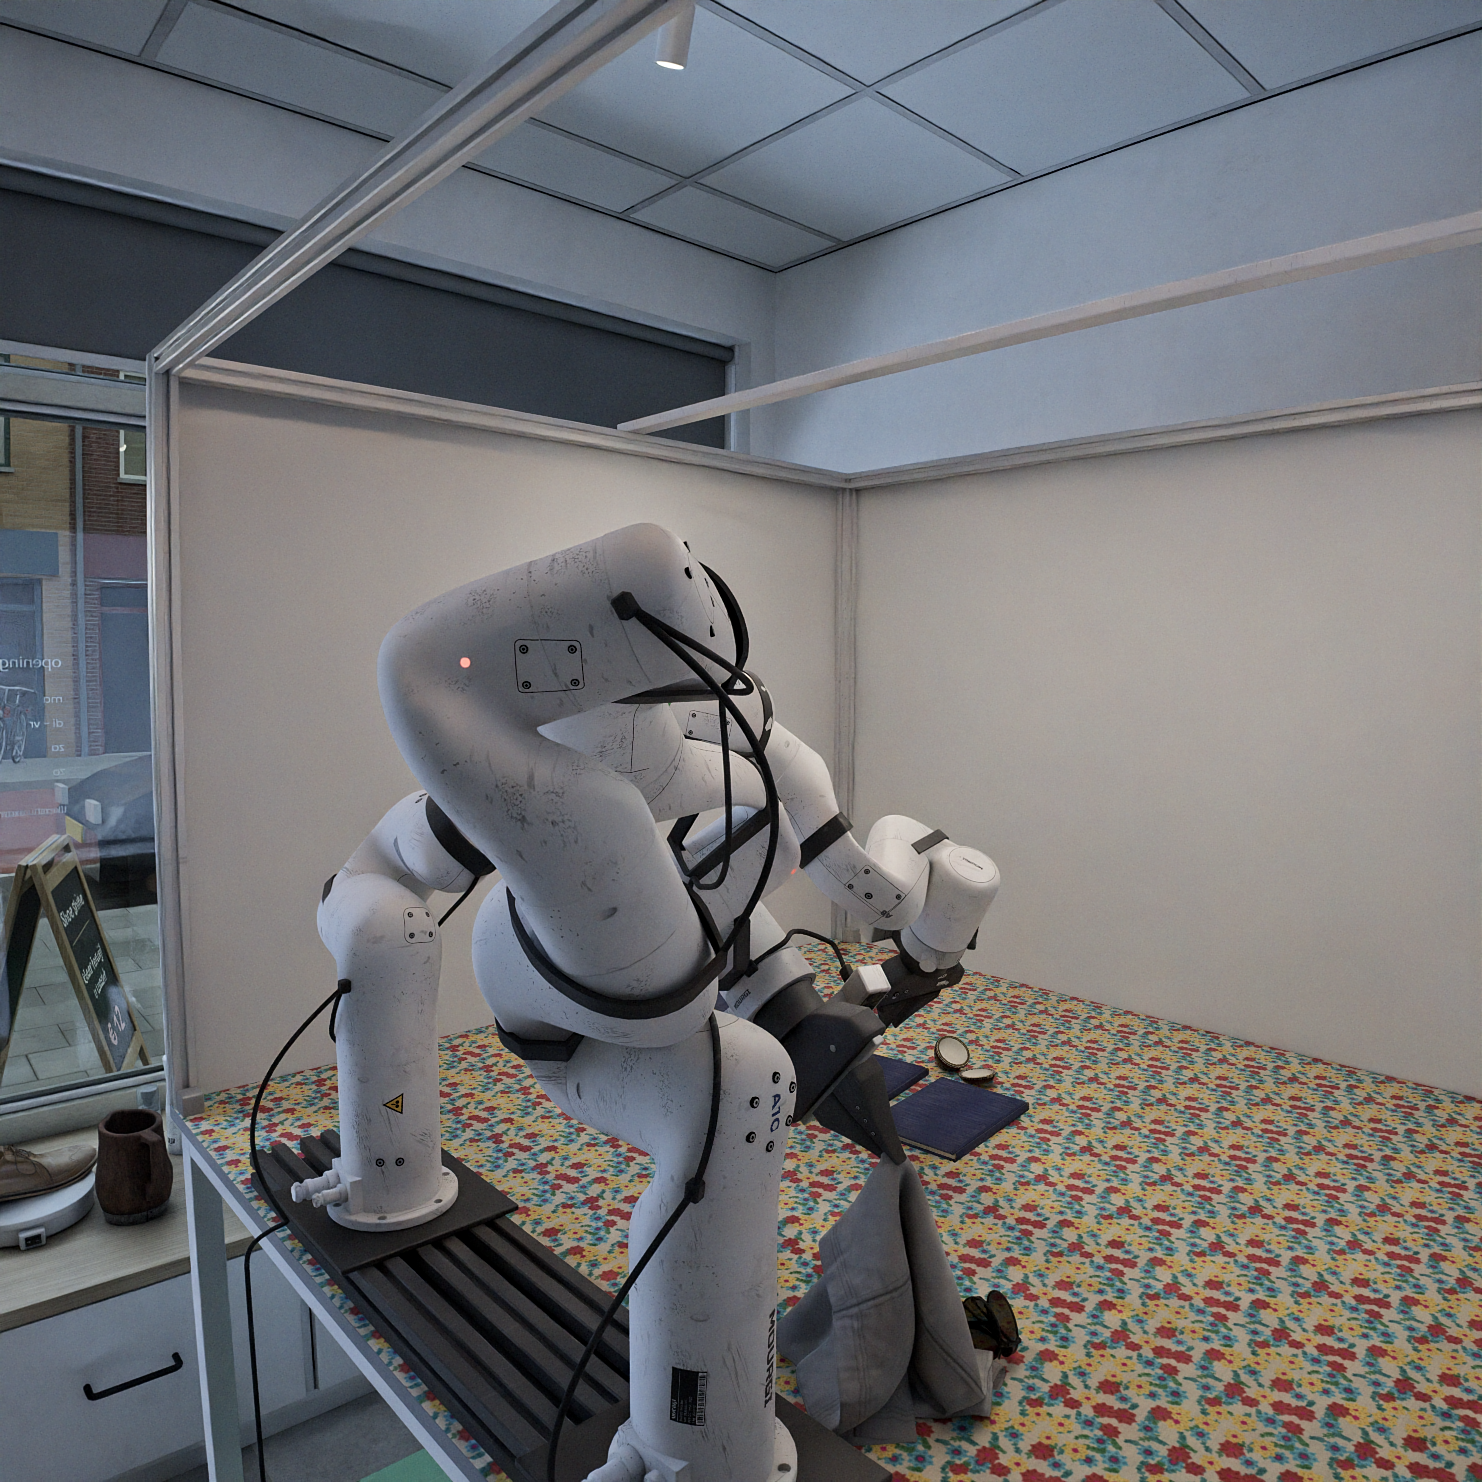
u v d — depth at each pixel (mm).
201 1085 1341
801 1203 1103
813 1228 1053
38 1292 1585
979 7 1848
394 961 943
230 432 1323
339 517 1428
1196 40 1924
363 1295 896
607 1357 807
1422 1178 1135
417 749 502
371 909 946
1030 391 2589
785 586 2029
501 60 615
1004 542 1866
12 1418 1537
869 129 2319
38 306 1997
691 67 2068
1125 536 1696
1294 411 1464
